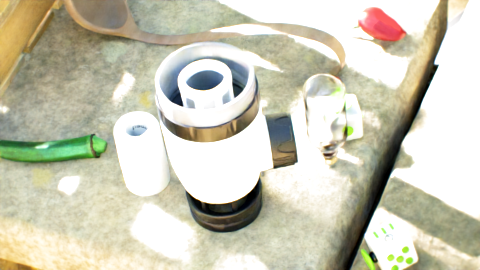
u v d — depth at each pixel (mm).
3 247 1385
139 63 1482
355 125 1357
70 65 1493
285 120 1263
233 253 1297
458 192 1315
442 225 1291
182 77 1211
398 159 1355
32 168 1399
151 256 1306
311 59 1456
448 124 1373
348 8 1502
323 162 1358
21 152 1391
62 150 1386
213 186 1251
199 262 1294
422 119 1382
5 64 1465
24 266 1508
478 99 1391
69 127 1431
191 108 1215
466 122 1372
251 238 1307
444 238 1281
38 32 1519
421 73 1454
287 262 1283
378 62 1442
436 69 1531
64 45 1515
